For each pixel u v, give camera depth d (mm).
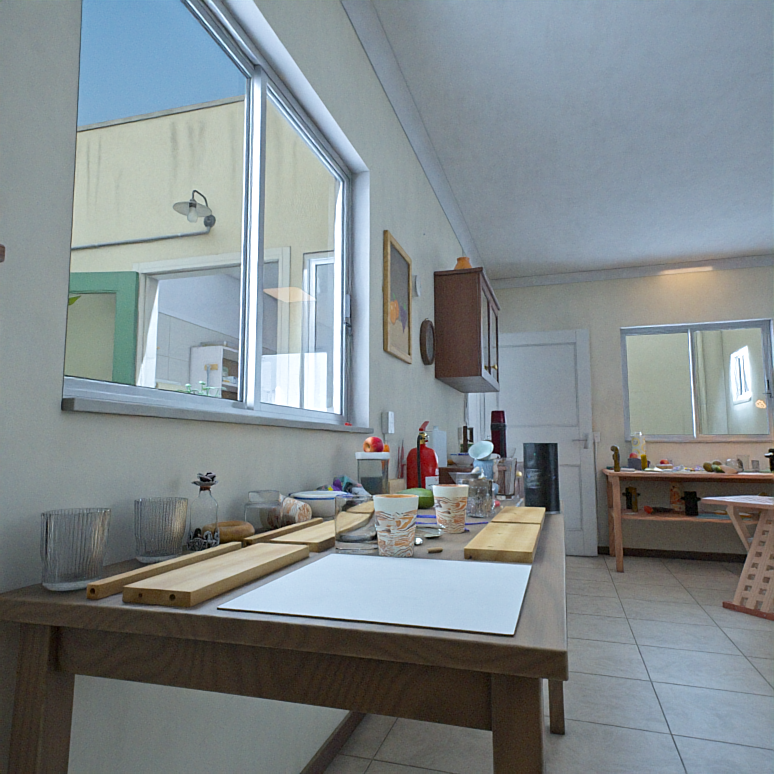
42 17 847
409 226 2894
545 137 3049
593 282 5371
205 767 1157
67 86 883
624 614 3274
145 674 693
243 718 1293
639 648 2725
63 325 858
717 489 4900
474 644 546
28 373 800
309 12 1773
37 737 711
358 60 2207
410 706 597
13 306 782
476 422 5401
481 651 544
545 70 2518
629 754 1792
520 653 533
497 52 2404
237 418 1261
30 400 801
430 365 3263
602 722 1994
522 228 4294
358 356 2224
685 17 2228
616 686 2292
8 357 772
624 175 3477
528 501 1626
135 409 962
